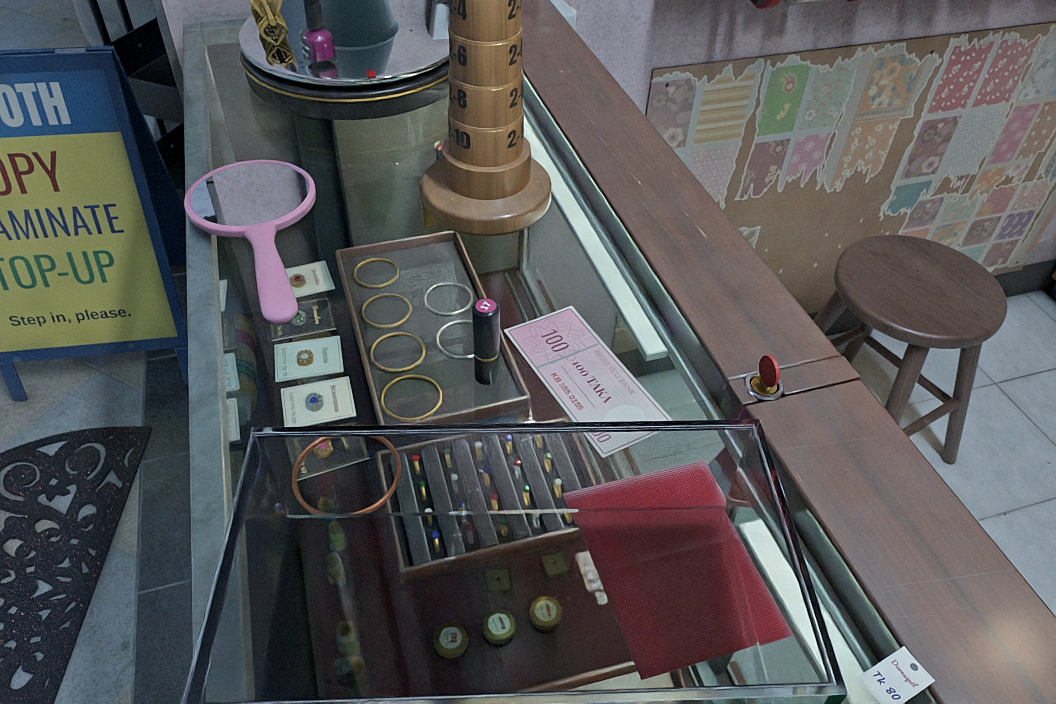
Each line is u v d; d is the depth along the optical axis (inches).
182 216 71.45
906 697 16.88
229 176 29.36
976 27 57.36
